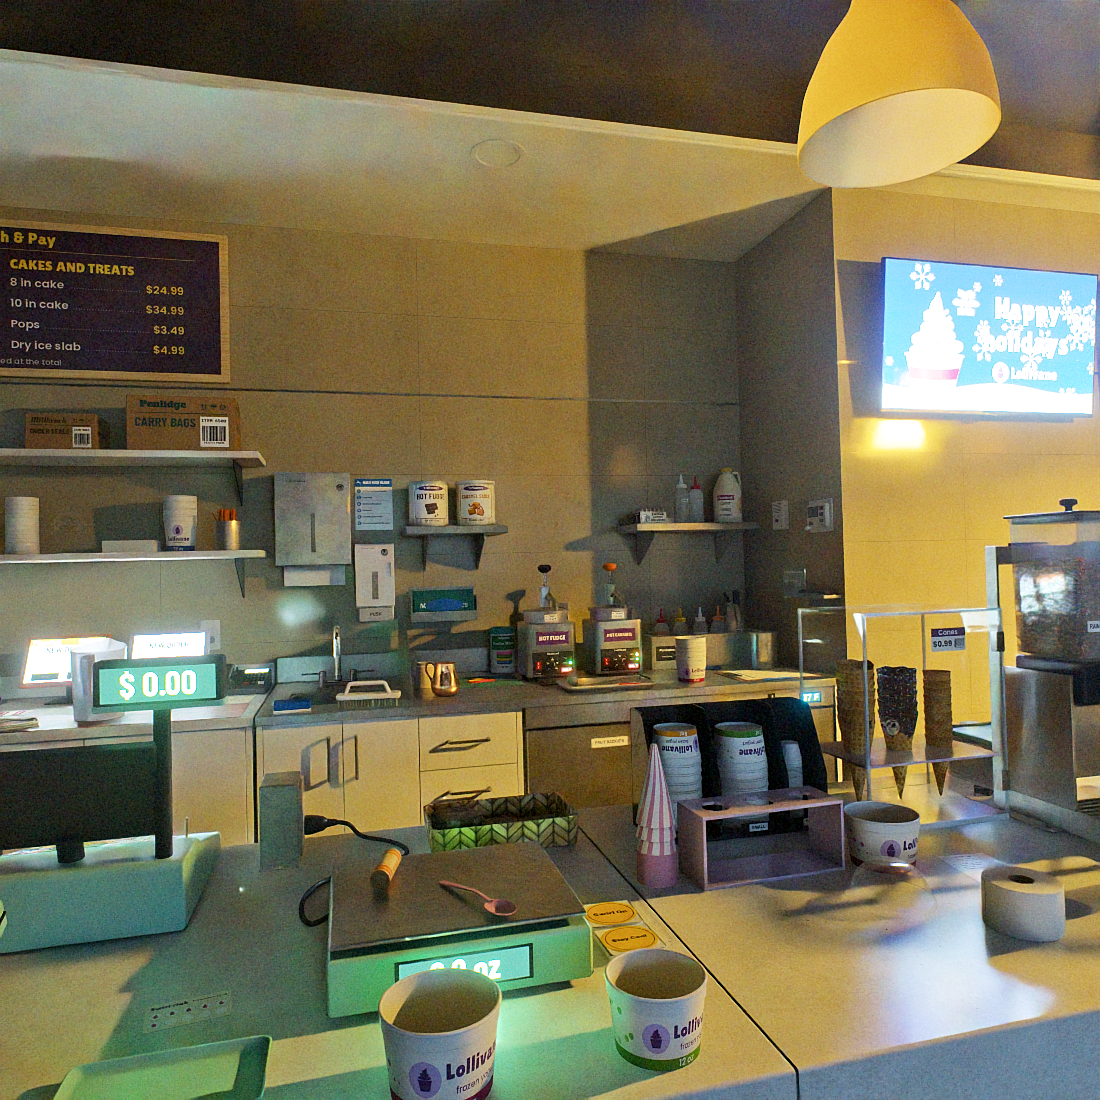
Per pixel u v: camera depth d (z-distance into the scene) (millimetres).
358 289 3212
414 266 3270
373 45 2325
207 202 2917
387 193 2883
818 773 1397
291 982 898
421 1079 665
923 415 2977
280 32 2261
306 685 3001
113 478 2971
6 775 990
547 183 2839
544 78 2453
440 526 3030
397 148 2577
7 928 979
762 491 3433
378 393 3218
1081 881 1119
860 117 1305
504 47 2391
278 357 3128
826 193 2937
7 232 2877
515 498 3351
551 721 2620
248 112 2354
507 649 3193
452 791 2528
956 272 2890
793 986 863
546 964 865
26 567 2892
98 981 912
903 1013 807
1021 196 3038
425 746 2511
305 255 3164
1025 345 2985
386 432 3225
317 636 3138
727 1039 770
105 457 2752
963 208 3045
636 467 3489
